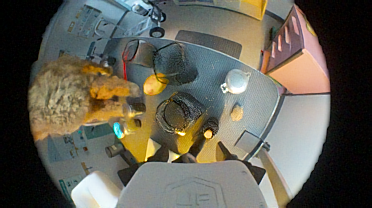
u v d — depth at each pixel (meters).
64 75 0.108
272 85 0.186
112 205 0.073
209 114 0.274
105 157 1.490
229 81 0.166
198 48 0.283
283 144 0.363
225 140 0.251
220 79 0.259
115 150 1.597
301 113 0.270
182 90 0.309
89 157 1.167
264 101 0.200
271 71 0.450
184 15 1.180
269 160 0.115
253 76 0.214
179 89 0.313
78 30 1.073
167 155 0.132
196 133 0.290
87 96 0.201
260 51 0.768
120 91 0.332
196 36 1.109
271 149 0.487
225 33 0.947
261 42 0.740
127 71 0.435
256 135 0.208
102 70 0.457
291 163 0.176
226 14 0.895
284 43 0.253
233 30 0.894
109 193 0.102
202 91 0.282
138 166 0.084
